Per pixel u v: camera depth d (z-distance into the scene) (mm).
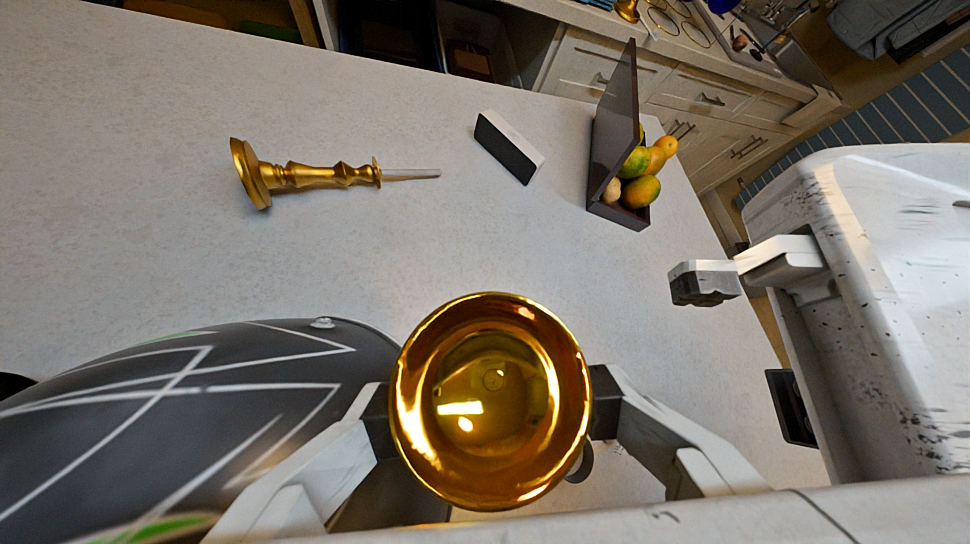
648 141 765
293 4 639
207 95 392
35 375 247
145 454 91
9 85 318
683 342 534
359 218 403
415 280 398
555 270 491
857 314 82
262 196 322
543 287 469
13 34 338
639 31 718
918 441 68
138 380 110
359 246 388
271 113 415
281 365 129
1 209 279
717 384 524
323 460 63
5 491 81
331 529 104
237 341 137
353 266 375
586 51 770
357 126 459
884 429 80
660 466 67
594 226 567
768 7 1211
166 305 295
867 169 96
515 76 932
